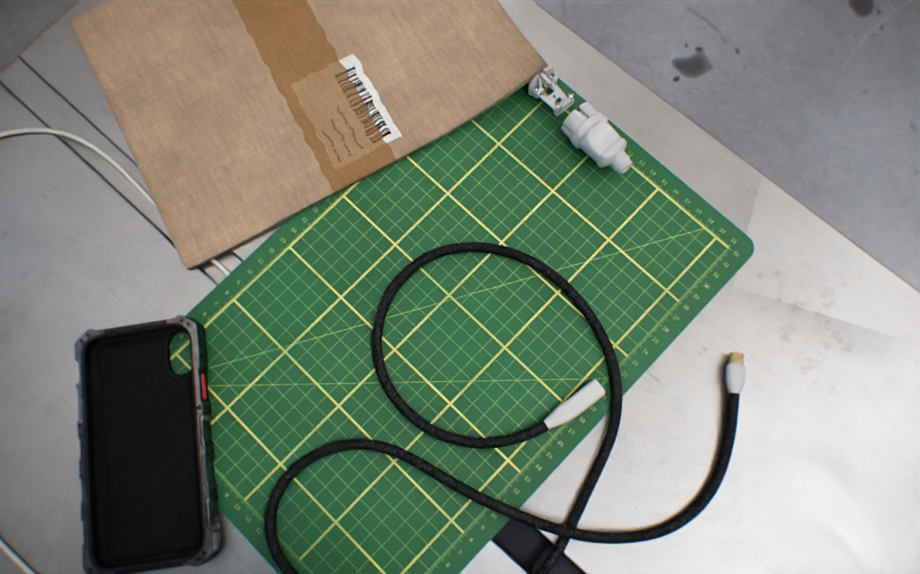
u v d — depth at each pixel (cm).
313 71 53.5
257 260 50.3
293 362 48.7
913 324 48.6
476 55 53.0
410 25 54.2
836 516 46.0
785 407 47.6
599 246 50.0
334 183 51.1
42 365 49.4
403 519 46.2
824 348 48.4
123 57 54.2
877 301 49.0
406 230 50.6
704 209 50.5
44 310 50.2
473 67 52.7
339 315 49.3
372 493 46.6
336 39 54.1
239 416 47.9
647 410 47.7
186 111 53.1
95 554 45.7
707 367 48.3
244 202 51.3
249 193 51.5
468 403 47.8
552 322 48.9
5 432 48.4
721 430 47.3
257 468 47.1
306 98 53.0
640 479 46.8
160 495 46.6
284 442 47.5
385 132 51.9
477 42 53.4
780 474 46.6
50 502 47.3
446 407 47.7
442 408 47.7
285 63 53.7
